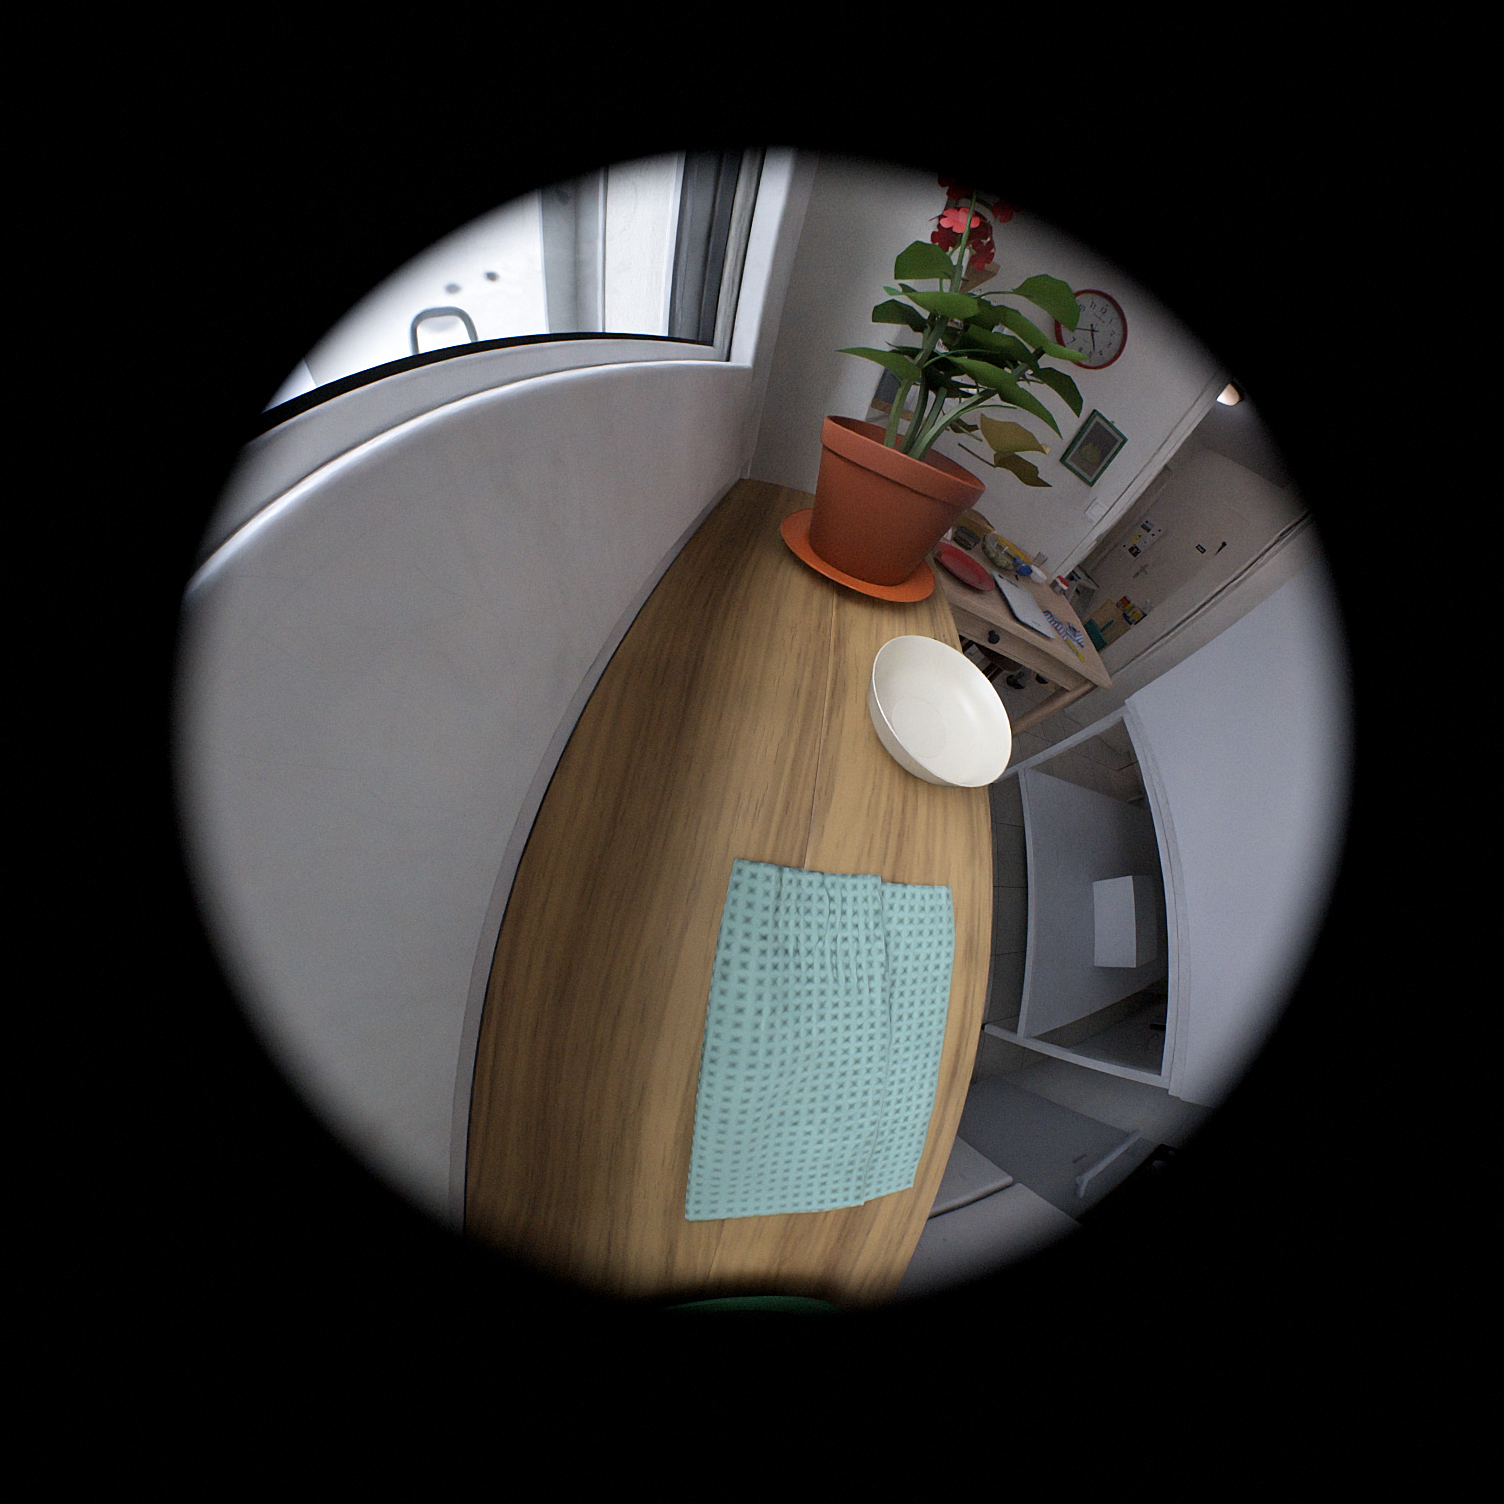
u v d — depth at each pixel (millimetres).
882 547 188
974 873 141
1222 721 321
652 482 98
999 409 575
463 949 51
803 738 160
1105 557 2041
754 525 253
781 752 155
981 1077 658
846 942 112
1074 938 765
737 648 180
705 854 127
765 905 110
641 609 188
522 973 88
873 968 107
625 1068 78
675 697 158
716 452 149
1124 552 1778
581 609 87
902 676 182
